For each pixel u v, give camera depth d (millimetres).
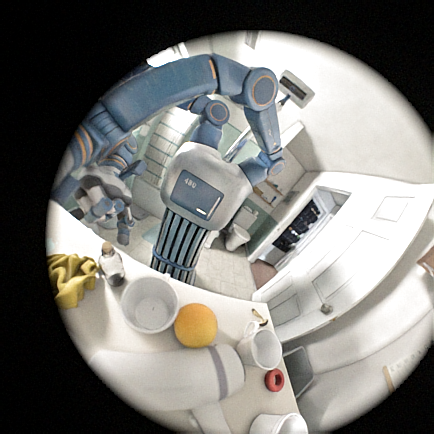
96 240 88
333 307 431
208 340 108
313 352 515
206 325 118
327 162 1186
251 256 2126
